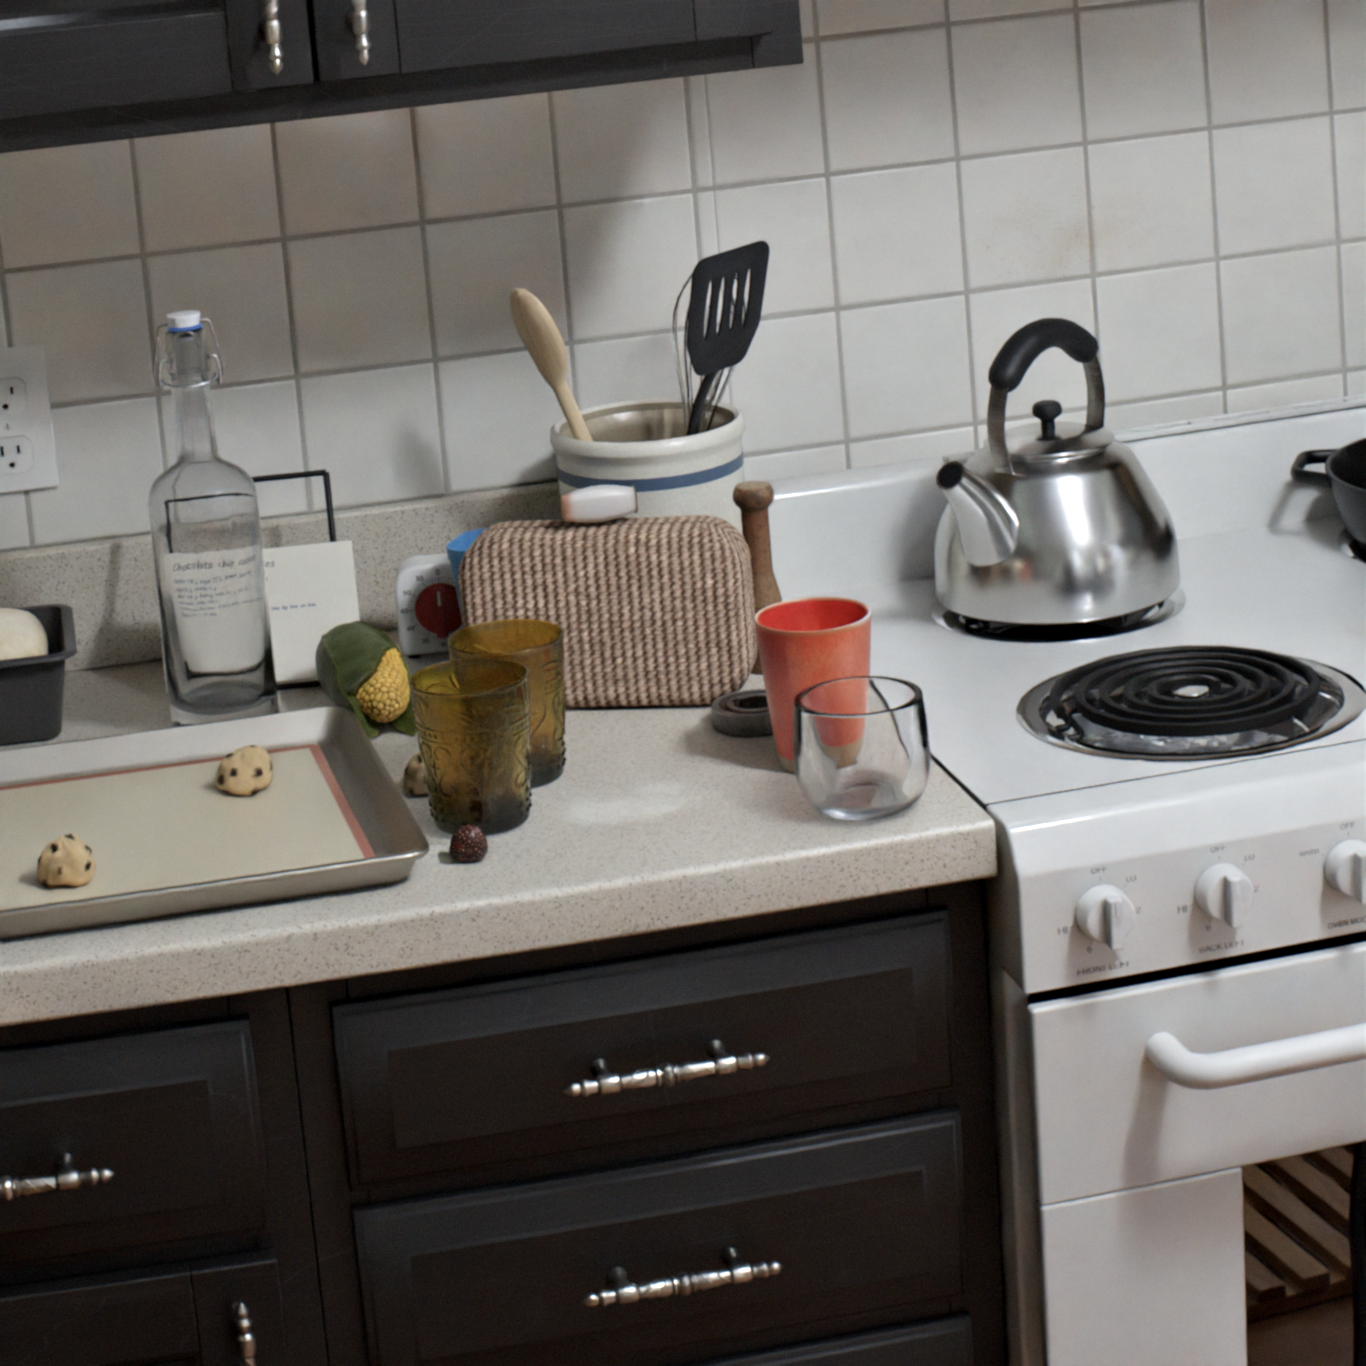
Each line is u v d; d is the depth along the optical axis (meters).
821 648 2.207
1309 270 2.788
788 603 2.278
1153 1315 2.132
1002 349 2.509
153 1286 2.062
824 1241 2.136
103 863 2.169
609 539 2.394
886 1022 2.126
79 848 2.134
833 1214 2.135
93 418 2.626
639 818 2.180
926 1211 2.146
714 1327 2.134
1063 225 2.746
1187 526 2.708
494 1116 2.088
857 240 2.717
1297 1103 2.133
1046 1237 2.113
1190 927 2.111
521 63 2.344
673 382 2.703
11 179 2.596
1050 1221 2.112
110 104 2.278
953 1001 2.145
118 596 2.626
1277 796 2.125
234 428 2.646
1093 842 2.101
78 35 2.270
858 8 2.698
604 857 2.114
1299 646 2.395
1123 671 2.341
